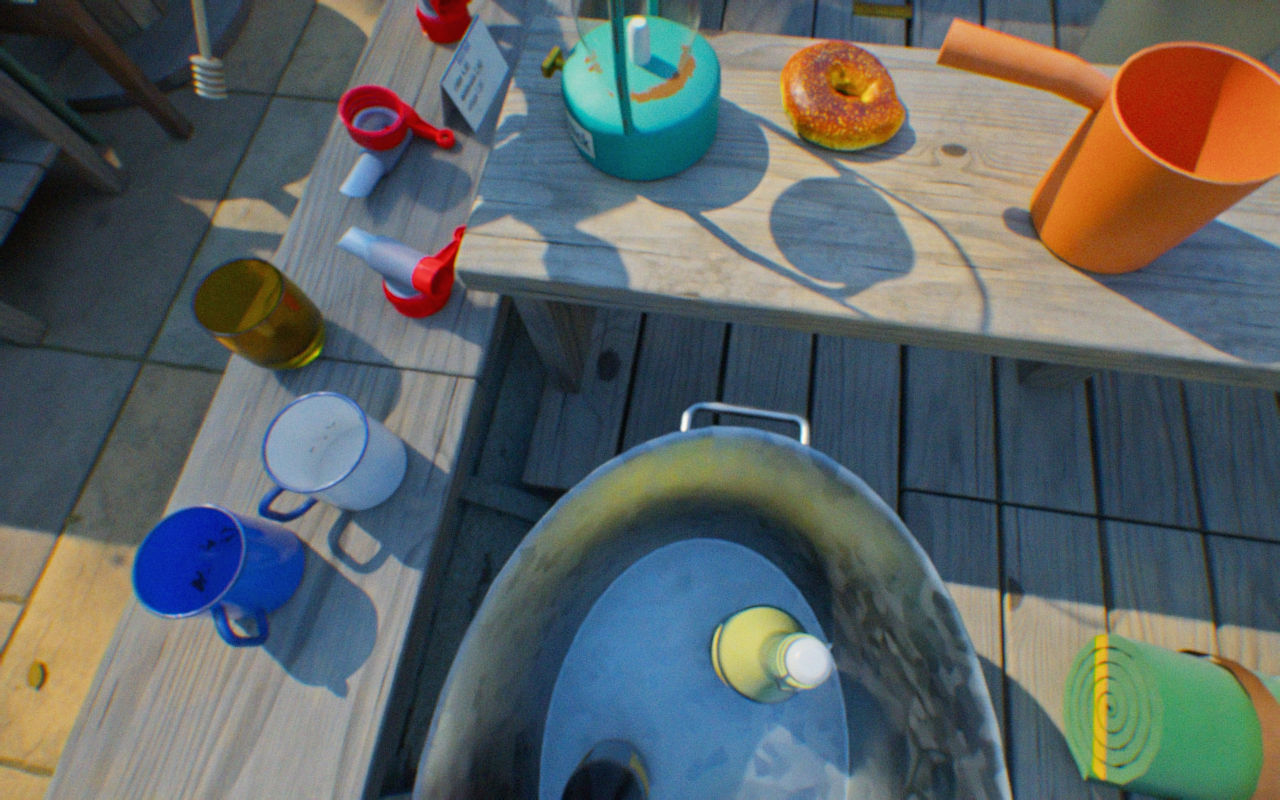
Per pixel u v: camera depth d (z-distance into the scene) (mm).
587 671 630
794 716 612
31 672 1286
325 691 478
